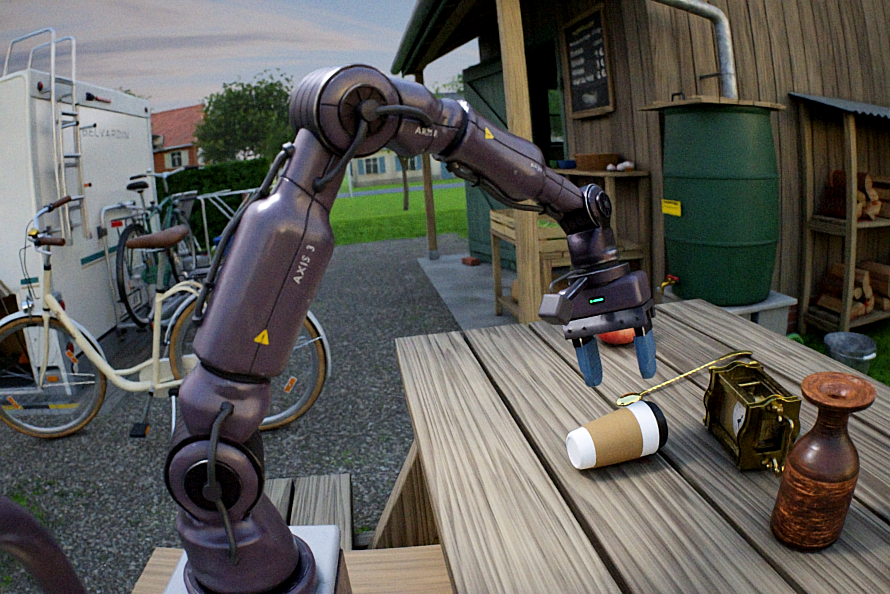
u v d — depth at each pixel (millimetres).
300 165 401
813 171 2754
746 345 907
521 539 496
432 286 5023
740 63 2563
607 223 591
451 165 483
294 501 1094
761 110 2031
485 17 4958
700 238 2207
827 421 383
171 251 4214
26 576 1258
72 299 3101
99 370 2327
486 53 5769
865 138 2772
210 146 36118
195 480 389
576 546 474
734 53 2552
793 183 2748
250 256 388
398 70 5868
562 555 464
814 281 2902
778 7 2522
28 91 2516
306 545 493
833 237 2866
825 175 2772
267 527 433
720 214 2126
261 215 390
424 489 942
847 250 2428
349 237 8793
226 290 391
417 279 5363
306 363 3286
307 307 424
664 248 2692
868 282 2541
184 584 455
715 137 2078
